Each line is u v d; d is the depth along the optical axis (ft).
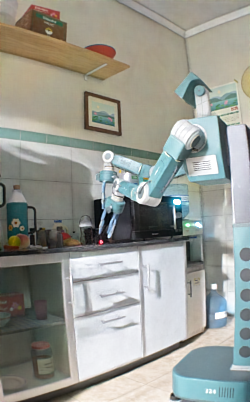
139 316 6.662
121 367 6.490
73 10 8.037
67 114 7.731
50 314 5.965
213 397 4.110
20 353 6.217
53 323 5.374
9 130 6.629
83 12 8.285
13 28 5.681
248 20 9.842
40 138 7.160
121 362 6.204
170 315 7.350
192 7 9.950
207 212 11.129
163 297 7.225
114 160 6.364
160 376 6.207
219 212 10.803
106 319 6.054
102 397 5.364
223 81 10.671
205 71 11.172
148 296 6.894
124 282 6.455
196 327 8.552
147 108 9.786
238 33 10.157
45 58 7.107
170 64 10.875
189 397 4.287
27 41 6.254
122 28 9.343
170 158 4.539
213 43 10.890
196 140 4.395
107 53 7.603
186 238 7.831
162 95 10.366
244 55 10.054
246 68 10.032
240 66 10.185
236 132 4.661
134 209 6.880
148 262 6.976
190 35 11.535
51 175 7.300
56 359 5.913
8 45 6.294
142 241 6.793
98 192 8.208
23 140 6.856
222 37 10.616
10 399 4.483
